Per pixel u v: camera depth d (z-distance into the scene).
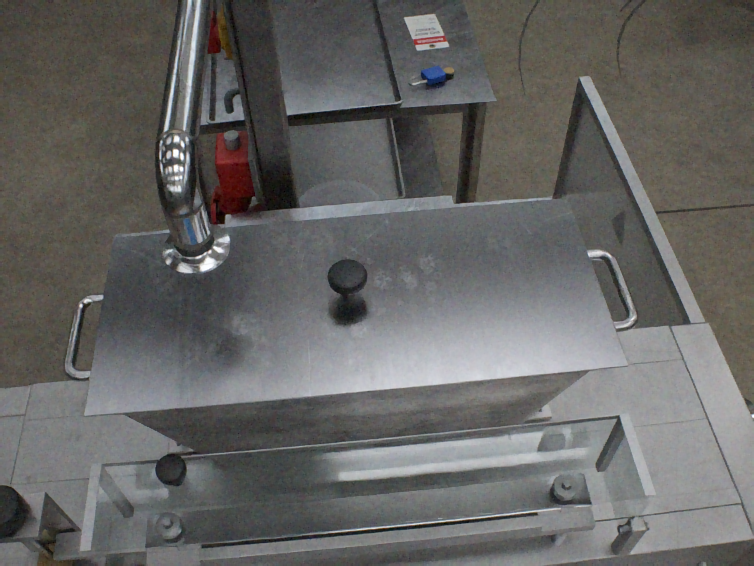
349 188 1.974
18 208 2.614
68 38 3.313
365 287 0.606
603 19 3.265
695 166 2.640
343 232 0.645
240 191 1.372
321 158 2.339
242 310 0.595
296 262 0.626
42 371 2.170
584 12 3.305
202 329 0.585
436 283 0.606
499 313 0.585
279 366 0.561
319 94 1.547
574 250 0.624
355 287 0.571
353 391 0.545
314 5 1.775
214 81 1.588
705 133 2.754
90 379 0.558
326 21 1.727
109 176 2.702
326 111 1.479
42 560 0.662
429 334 0.575
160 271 0.624
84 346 2.222
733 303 2.247
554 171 2.640
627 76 2.990
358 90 1.552
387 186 2.249
